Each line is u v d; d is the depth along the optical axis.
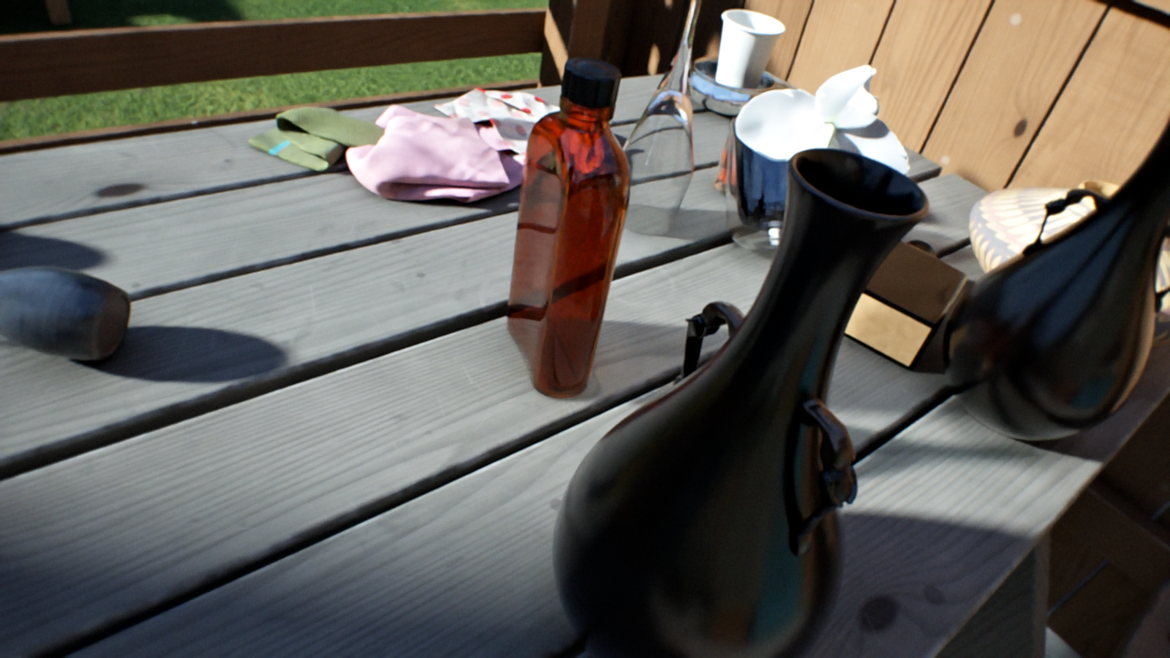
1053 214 0.486
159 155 0.629
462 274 0.577
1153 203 0.441
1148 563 1.054
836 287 0.224
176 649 0.321
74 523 0.356
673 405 0.284
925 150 1.179
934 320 0.562
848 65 1.239
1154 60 0.903
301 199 0.617
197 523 0.370
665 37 1.547
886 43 1.175
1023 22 1.009
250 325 0.488
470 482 0.424
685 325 0.580
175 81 1.123
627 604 0.283
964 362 0.524
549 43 1.470
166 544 0.358
